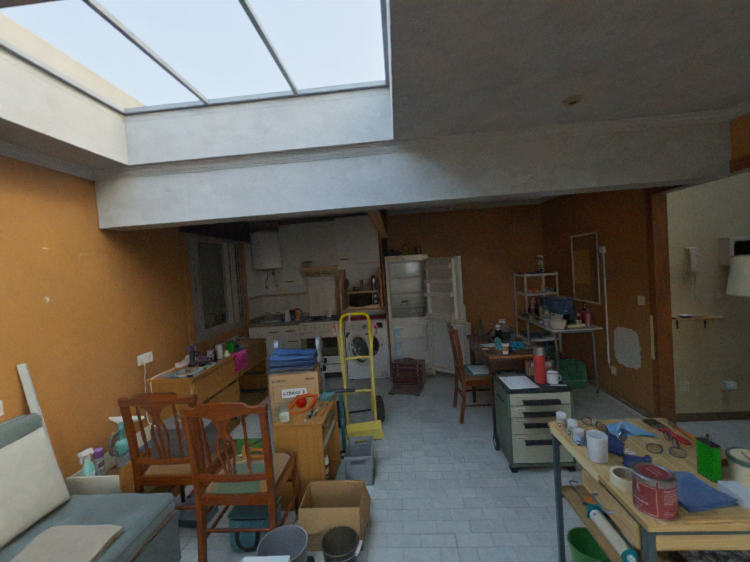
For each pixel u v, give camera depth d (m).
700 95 1.954
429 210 5.242
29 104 1.788
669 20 1.289
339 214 5.242
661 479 1.033
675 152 2.255
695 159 2.248
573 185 2.309
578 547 1.707
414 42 1.313
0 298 1.899
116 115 2.359
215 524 1.931
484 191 2.353
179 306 3.438
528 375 2.712
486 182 2.349
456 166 2.360
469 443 2.940
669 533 1.027
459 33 1.279
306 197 2.443
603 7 1.196
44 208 2.172
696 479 1.181
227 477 1.770
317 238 5.055
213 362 3.230
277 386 2.767
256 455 2.074
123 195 2.541
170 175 2.509
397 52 1.367
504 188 2.342
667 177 2.265
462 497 2.273
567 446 1.494
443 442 2.986
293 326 4.894
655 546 1.031
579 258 4.168
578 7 1.187
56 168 2.256
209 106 2.378
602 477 1.243
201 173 2.492
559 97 1.856
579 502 1.564
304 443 2.234
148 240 3.068
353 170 2.412
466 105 1.874
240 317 4.861
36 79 1.833
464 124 2.132
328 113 2.320
